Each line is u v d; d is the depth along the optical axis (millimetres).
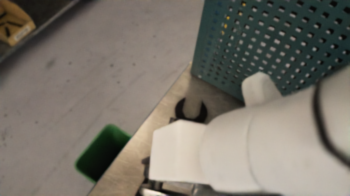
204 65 593
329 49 384
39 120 1515
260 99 219
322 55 399
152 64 1784
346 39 356
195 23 2022
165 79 1726
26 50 1783
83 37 1876
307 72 441
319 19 358
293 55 431
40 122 1509
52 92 1620
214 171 183
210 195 343
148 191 360
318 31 372
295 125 125
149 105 1616
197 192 344
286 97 151
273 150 136
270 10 392
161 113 587
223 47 513
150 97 1646
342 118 96
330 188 115
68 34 1883
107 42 1864
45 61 1743
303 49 411
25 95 1596
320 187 118
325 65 409
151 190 360
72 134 1484
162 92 1671
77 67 1733
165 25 1990
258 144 146
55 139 1461
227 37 487
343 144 97
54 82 1660
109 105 1598
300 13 368
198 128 221
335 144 100
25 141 1442
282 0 369
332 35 364
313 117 112
